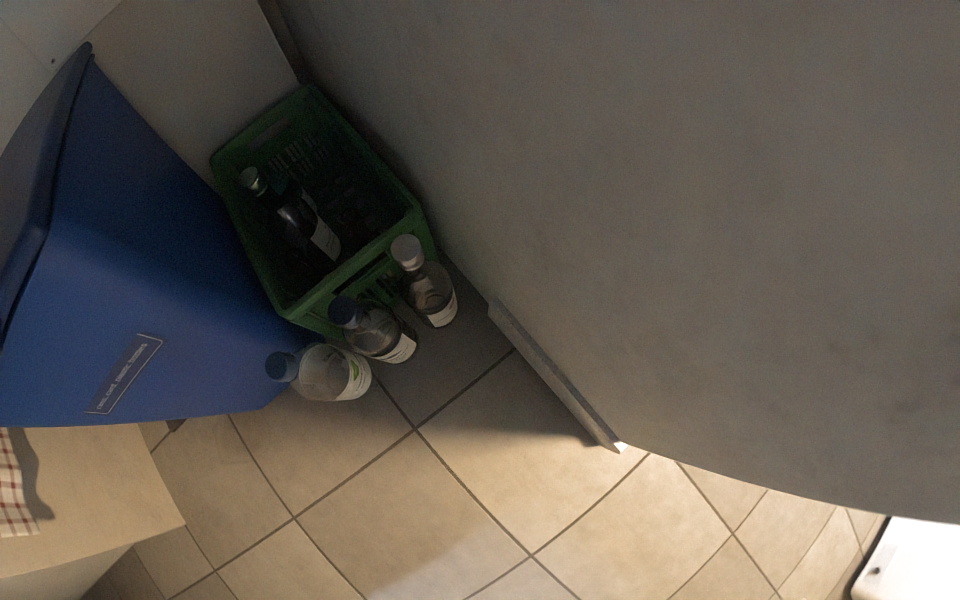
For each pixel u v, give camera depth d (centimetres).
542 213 24.0
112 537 28.5
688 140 10.4
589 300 27.2
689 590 50.0
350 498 55.2
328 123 58.4
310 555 51.4
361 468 56.8
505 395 60.9
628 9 8.2
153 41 24.1
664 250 15.7
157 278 20.6
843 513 51.8
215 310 29.3
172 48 27.6
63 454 27.9
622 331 25.6
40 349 10.9
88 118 14.4
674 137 10.8
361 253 41.4
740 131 8.3
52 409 13.7
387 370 61.4
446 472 57.2
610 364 32.5
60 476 24.5
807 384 11.3
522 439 59.0
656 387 26.6
